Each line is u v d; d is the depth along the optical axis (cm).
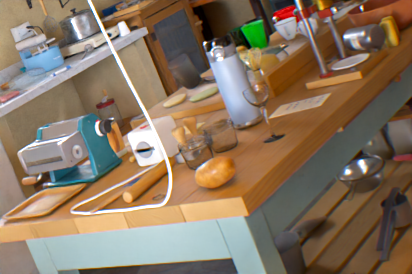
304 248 306.5
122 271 415.2
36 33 523.7
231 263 372.3
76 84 555.9
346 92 237.9
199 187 210.8
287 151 209.5
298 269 285.5
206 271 375.3
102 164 257.9
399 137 379.6
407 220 287.3
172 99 306.9
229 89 242.6
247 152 222.2
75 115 553.3
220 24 643.8
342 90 241.6
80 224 227.8
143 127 247.4
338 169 232.8
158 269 399.3
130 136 248.7
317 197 404.2
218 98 284.9
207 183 202.9
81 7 577.5
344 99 232.2
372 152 387.8
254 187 196.0
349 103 231.3
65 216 233.5
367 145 388.2
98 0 589.8
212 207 198.3
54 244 246.5
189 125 243.8
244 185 198.5
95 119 259.9
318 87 254.7
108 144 261.3
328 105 233.0
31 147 262.4
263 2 615.3
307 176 222.3
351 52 280.7
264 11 585.3
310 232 318.5
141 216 213.1
